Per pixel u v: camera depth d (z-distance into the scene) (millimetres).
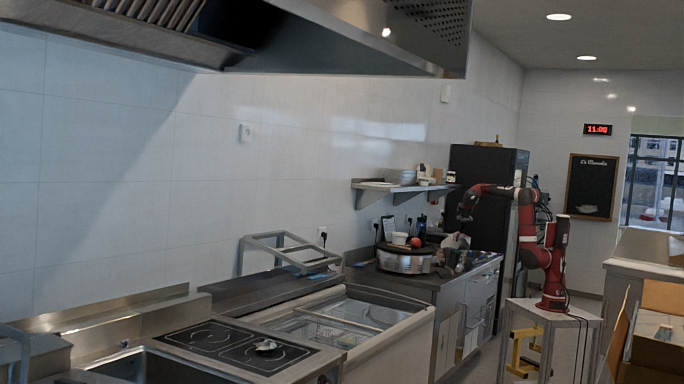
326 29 2213
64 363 1762
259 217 3081
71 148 2069
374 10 1337
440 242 4540
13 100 1870
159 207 2460
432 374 3718
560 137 7762
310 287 3323
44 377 1708
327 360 2190
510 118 7600
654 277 4520
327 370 2180
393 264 3798
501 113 7175
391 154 4462
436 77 1985
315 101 3433
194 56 2239
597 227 7561
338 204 3819
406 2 1484
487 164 5460
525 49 6625
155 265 2478
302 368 2091
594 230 7580
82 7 1672
